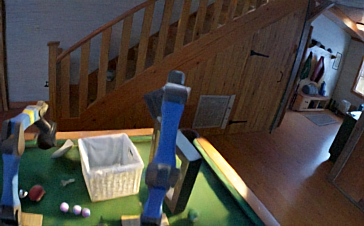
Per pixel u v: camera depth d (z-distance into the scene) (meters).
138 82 2.392
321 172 2.887
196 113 2.955
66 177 1.038
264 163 2.874
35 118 0.846
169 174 0.603
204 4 2.238
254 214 1.018
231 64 2.801
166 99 0.644
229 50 2.681
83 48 1.969
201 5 2.232
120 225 0.876
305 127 4.360
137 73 2.341
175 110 0.640
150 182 0.642
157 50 2.303
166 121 0.629
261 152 3.117
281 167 2.853
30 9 2.239
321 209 2.153
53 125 1.031
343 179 2.559
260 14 2.574
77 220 0.833
